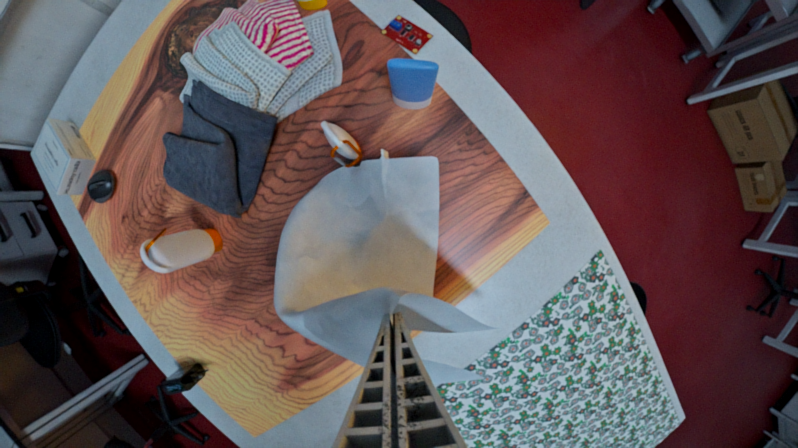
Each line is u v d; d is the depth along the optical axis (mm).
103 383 843
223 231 338
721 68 912
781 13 506
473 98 326
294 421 378
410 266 310
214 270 344
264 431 381
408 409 99
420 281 322
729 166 1089
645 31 997
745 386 1322
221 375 366
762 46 721
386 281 304
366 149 330
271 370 364
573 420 389
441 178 336
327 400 372
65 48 269
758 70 1011
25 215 852
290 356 361
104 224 332
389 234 295
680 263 1149
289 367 363
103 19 291
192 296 349
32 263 854
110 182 307
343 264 292
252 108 278
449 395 372
